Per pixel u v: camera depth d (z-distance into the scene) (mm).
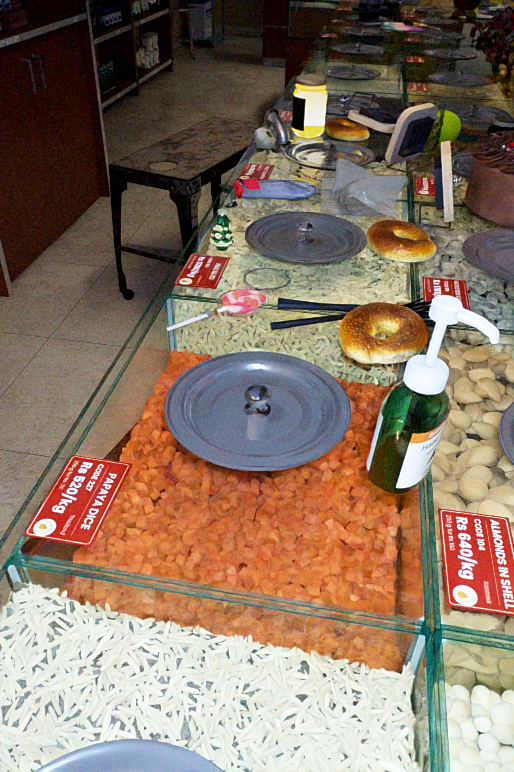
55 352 2286
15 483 1766
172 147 2427
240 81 5940
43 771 360
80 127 3140
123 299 2604
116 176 2259
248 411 632
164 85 5743
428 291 830
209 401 650
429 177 1188
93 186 3379
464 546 496
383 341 690
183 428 601
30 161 2710
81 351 2295
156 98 5347
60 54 2852
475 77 1943
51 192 2928
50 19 2759
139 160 2295
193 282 836
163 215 3322
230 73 6219
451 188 955
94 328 2421
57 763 364
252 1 7871
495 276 868
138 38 5504
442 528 510
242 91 5616
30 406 2038
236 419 626
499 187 991
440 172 964
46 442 1903
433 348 476
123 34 5127
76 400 2067
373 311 723
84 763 365
